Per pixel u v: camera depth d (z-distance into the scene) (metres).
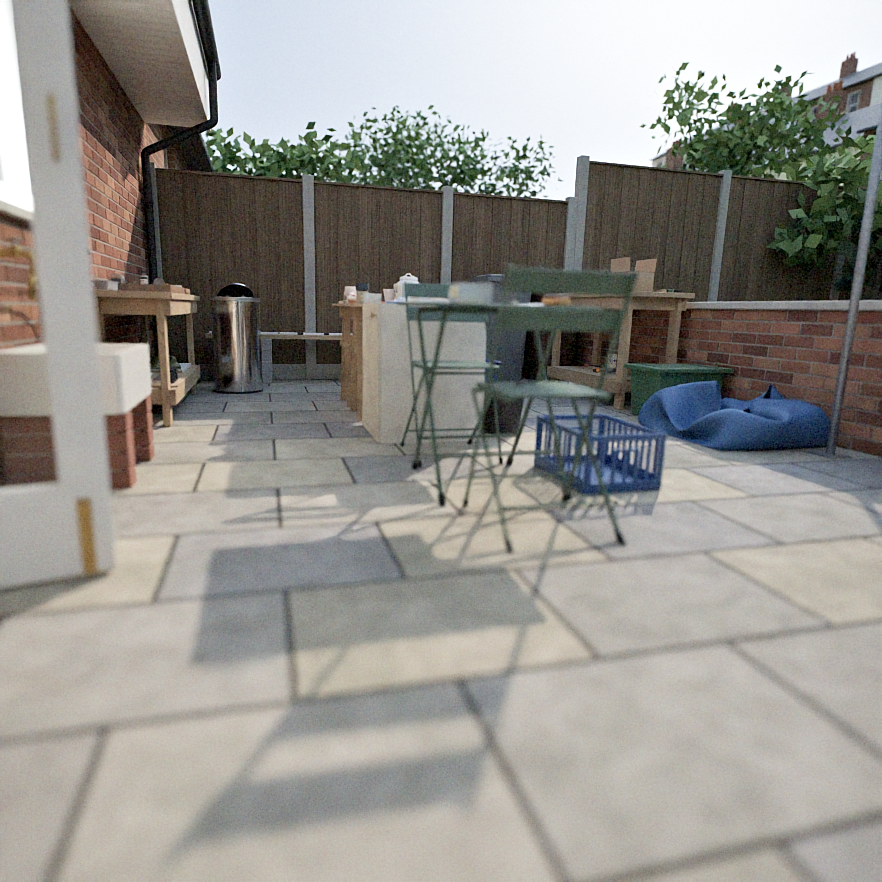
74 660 1.221
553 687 1.174
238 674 1.189
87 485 1.542
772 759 0.998
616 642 1.342
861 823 0.877
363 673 1.202
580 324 1.907
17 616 1.384
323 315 5.933
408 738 1.024
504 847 0.821
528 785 0.929
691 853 0.819
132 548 1.784
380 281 6.009
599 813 0.881
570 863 0.799
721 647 1.333
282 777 0.932
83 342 1.478
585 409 4.608
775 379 3.894
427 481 2.562
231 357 4.864
